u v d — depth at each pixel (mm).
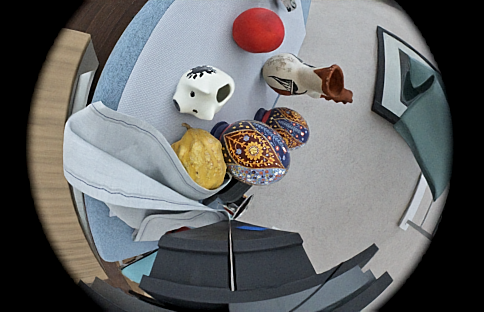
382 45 258
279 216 437
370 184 311
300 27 255
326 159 392
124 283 1055
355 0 289
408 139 165
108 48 418
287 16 194
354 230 310
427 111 91
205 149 132
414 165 217
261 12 100
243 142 150
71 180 50
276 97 322
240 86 200
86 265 65
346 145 365
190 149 124
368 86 329
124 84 80
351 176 347
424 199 159
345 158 363
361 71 340
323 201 380
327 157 391
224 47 139
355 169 344
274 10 160
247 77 202
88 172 61
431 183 101
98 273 85
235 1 106
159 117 121
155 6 59
